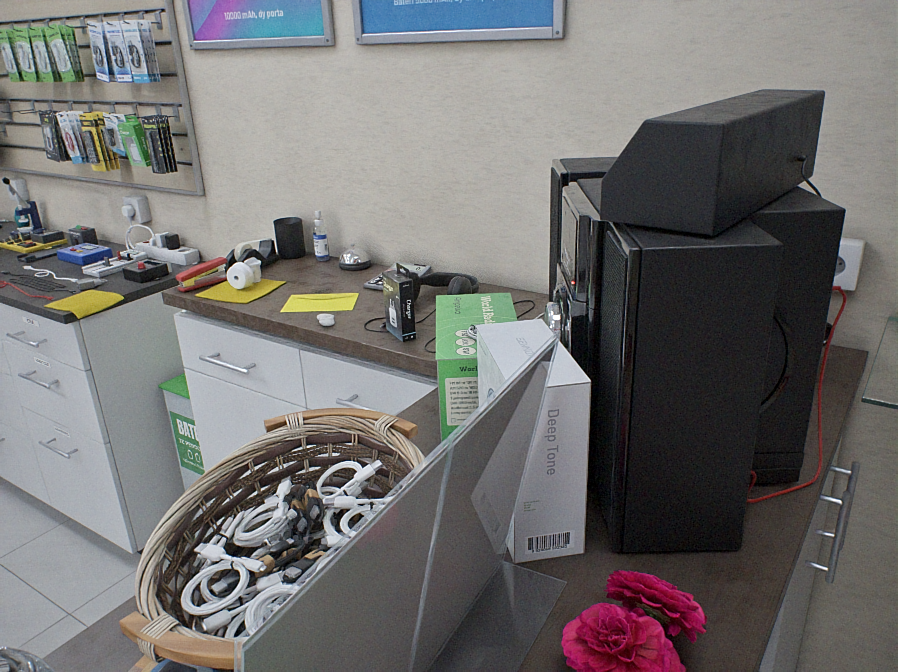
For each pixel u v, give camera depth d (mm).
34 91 2581
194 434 2193
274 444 945
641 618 675
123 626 638
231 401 1830
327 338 1511
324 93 1860
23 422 2437
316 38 1796
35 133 2673
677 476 804
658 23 1351
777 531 877
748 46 1280
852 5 1175
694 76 1348
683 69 1354
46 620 2164
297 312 1631
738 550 848
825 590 1554
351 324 1551
